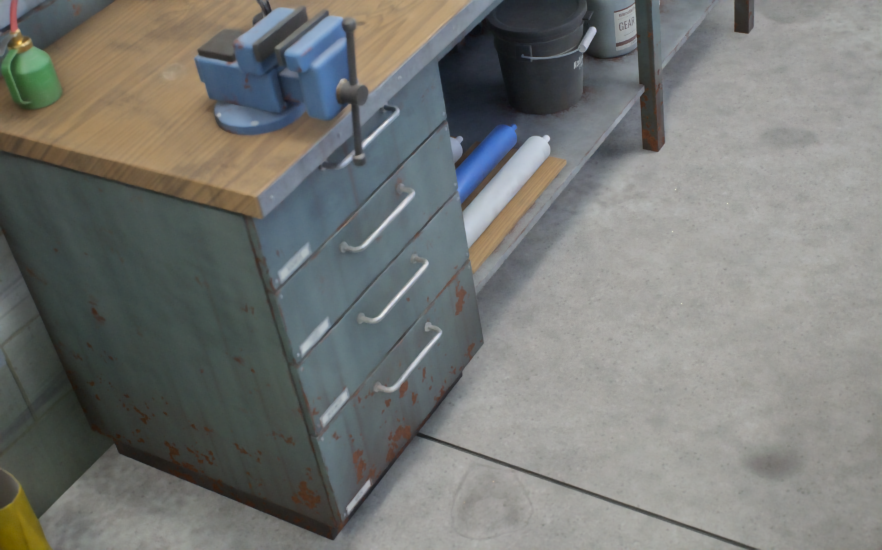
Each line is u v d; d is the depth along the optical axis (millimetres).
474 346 2659
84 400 2618
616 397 2657
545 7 3099
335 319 2183
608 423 2603
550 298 2935
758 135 3325
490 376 2761
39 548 2241
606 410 2632
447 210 2428
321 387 2194
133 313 2289
